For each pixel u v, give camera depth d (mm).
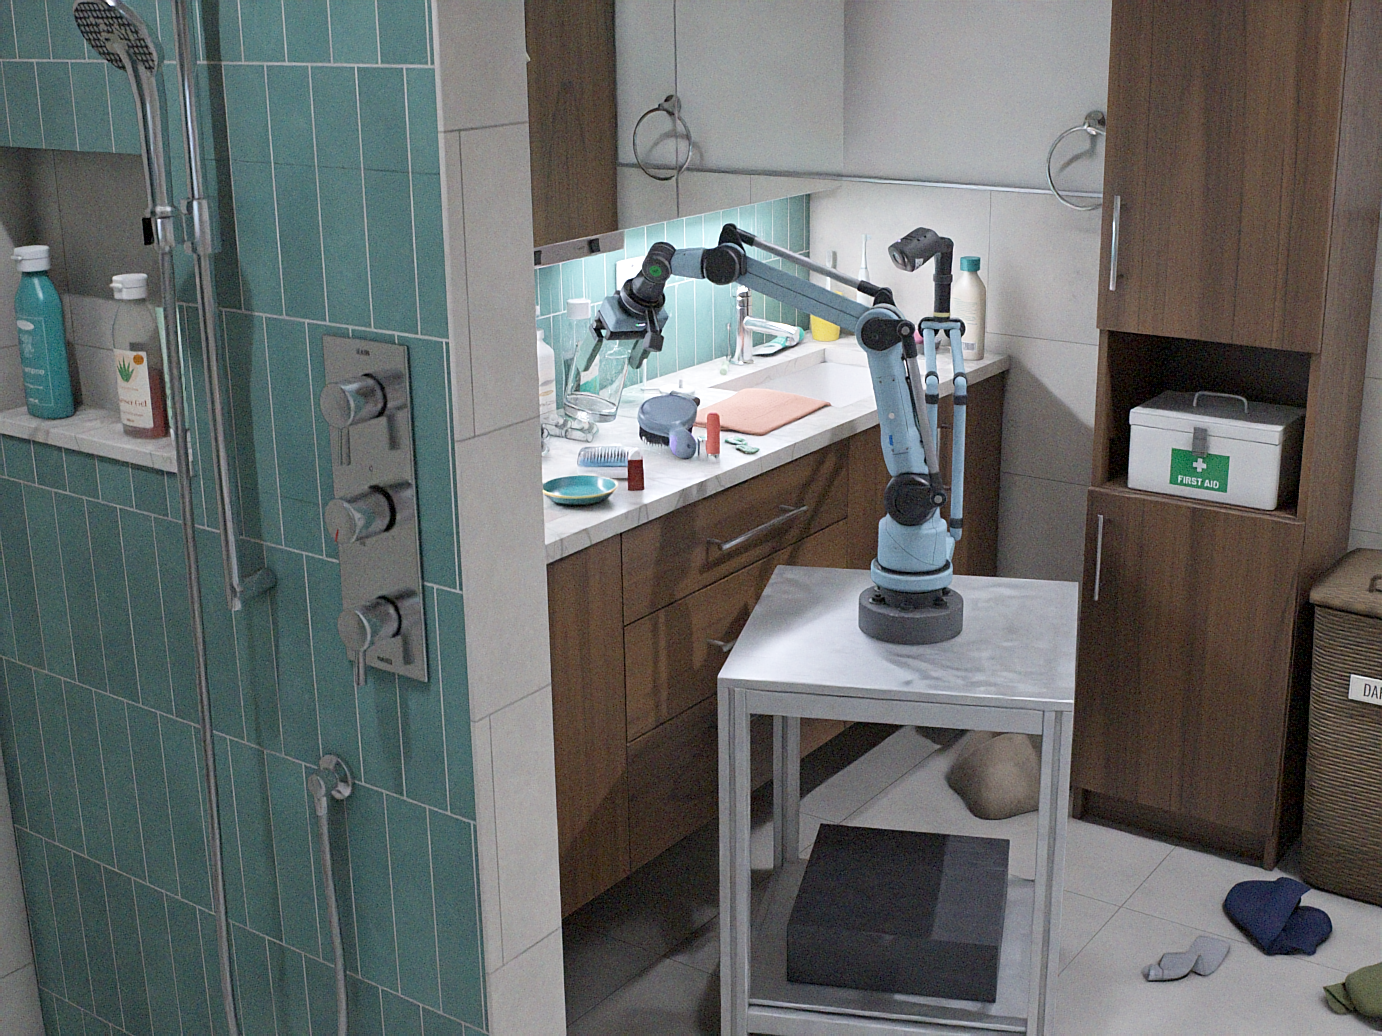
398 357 1741
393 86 1662
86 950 2397
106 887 2324
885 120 3734
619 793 2779
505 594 1822
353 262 1753
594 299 3311
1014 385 3705
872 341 2502
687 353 3590
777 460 2986
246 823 2099
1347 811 3145
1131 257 3137
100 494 2105
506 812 1882
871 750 3847
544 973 1987
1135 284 3145
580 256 3074
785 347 3749
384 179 1699
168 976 2290
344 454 1764
